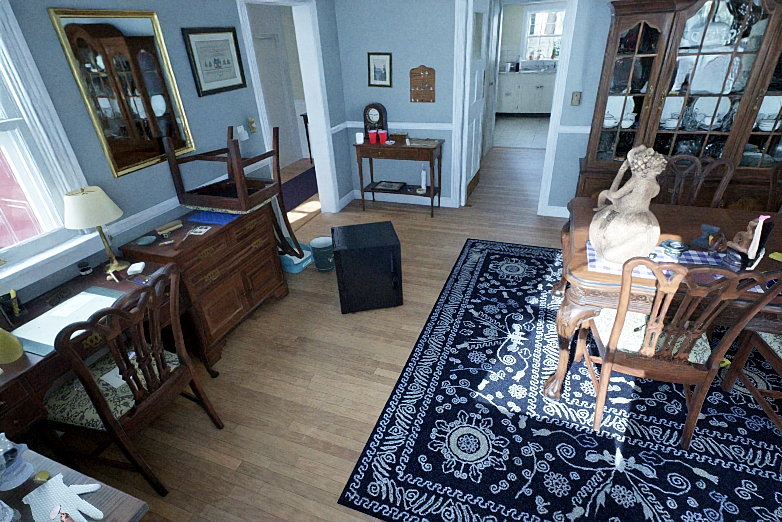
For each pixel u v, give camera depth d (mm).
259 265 2932
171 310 1833
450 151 4417
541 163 6001
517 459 1932
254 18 5497
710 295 1689
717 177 3269
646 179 1660
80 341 1725
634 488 1785
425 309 3015
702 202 3379
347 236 2920
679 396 2202
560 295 3010
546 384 2227
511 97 8906
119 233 2351
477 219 4375
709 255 1944
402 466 1931
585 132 3857
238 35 2990
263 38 5695
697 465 1861
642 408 2147
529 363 2474
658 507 1710
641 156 1638
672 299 1771
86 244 2131
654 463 1880
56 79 1959
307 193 5367
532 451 1964
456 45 3889
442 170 4552
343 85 4493
